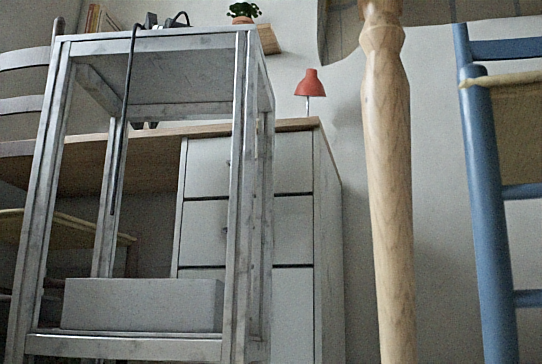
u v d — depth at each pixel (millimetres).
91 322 976
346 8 861
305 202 1377
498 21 2076
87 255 2072
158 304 972
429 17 828
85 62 1121
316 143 1423
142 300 978
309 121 1427
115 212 1318
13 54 1369
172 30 1084
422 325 1788
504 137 724
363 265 1897
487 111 602
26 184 2012
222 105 1366
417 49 2119
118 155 965
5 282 1995
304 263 1327
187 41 1073
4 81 2048
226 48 1060
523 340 1699
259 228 1246
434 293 1812
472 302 1774
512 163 824
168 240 2012
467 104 611
